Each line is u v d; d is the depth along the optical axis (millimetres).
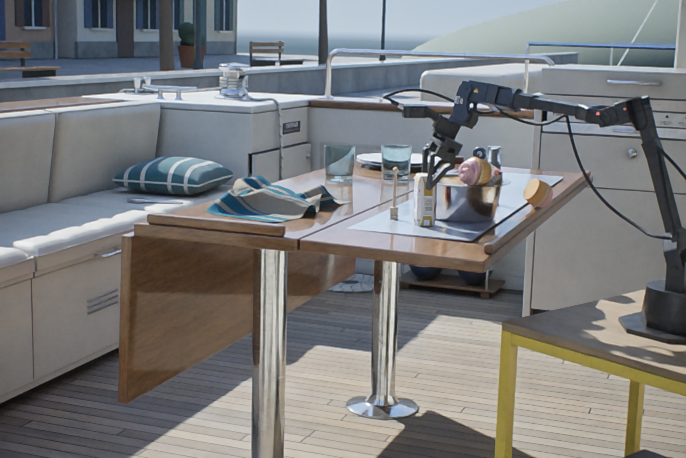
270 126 4713
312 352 3852
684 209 3982
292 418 3191
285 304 2432
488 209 2329
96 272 3529
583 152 4077
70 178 4106
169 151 4693
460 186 2277
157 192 4257
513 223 2250
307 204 2334
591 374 3688
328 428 3119
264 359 2430
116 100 4663
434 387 3507
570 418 3256
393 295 3218
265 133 4671
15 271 3104
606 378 3649
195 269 2504
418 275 4848
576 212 4122
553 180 3047
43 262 3225
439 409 3302
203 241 2161
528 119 4751
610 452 2997
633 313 2145
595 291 4144
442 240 2138
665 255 2011
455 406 3333
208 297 2584
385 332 3231
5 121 3689
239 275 2733
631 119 2015
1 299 3084
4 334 3111
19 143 3766
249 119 4535
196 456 2889
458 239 2136
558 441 3068
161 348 2398
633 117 2026
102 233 3529
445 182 2463
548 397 3440
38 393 3346
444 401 3376
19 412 3179
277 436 2470
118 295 3667
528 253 4211
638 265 4072
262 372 2437
